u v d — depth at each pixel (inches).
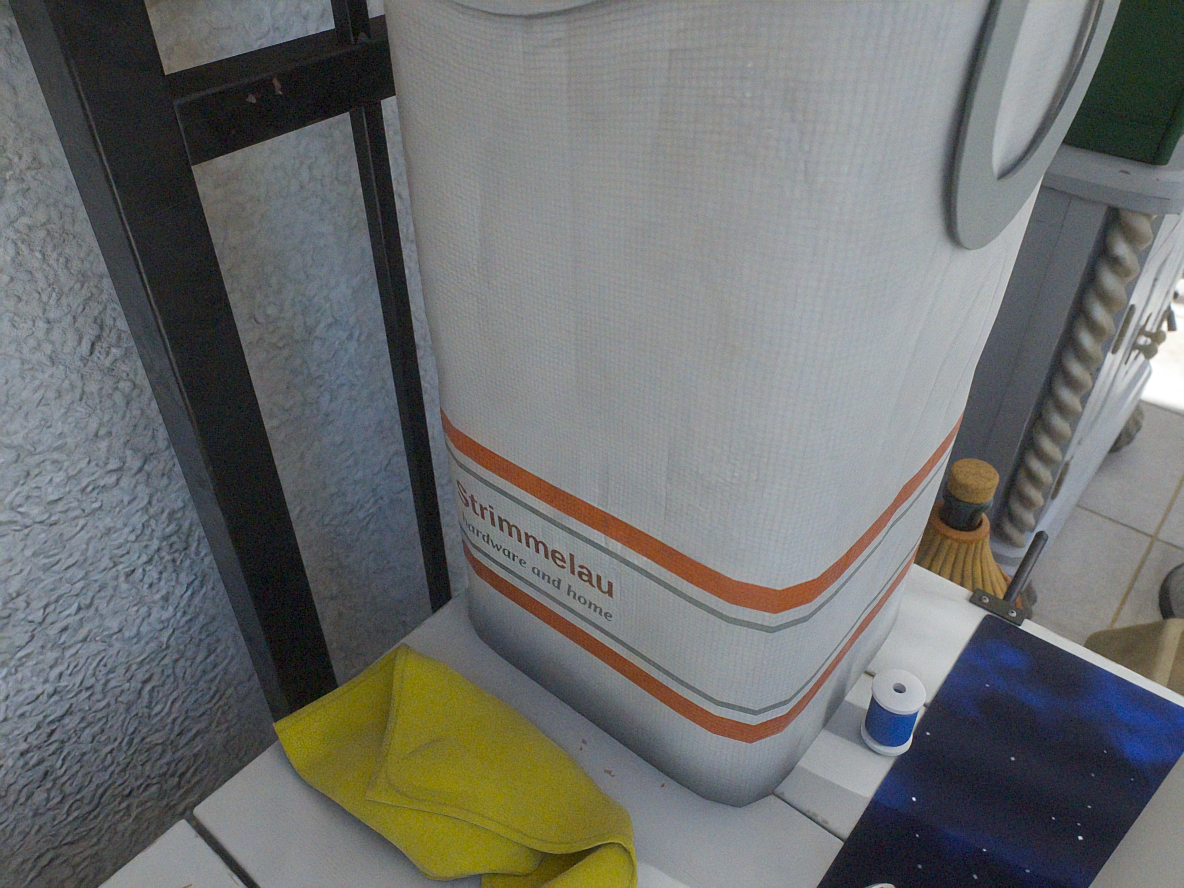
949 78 10.41
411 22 14.05
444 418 19.72
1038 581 48.82
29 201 19.63
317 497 29.89
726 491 14.74
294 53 18.77
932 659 22.91
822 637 17.64
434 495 27.54
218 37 21.39
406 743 19.97
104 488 23.83
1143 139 30.37
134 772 28.62
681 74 11.28
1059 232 33.42
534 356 16.10
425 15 13.73
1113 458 56.59
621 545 17.40
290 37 22.73
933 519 32.42
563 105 12.78
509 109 13.50
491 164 14.35
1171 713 21.61
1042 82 13.22
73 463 22.82
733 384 13.40
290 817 19.78
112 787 28.11
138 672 27.14
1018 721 21.47
